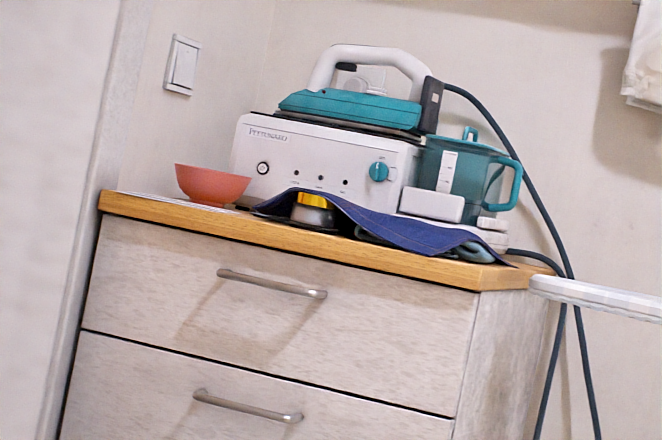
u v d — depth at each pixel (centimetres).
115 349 186.8
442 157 201.5
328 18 231.1
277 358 180.1
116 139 190.0
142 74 196.1
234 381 181.7
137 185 200.8
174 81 203.0
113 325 187.0
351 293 177.7
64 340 187.0
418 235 177.6
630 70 208.1
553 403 217.2
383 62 211.4
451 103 224.3
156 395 184.7
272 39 233.7
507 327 192.8
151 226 186.2
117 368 186.6
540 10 220.9
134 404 185.6
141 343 187.5
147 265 186.1
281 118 209.2
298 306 179.7
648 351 213.4
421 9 226.5
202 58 212.6
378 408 175.9
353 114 208.1
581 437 215.6
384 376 175.9
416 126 205.6
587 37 218.5
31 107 23.6
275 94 233.1
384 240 179.7
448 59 224.8
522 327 202.3
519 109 221.1
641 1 207.9
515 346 200.2
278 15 233.6
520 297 197.1
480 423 188.1
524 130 220.7
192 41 206.6
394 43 227.6
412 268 174.0
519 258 219.8
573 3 219.4
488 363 185.9
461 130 223.6
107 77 186.5
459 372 173.2
